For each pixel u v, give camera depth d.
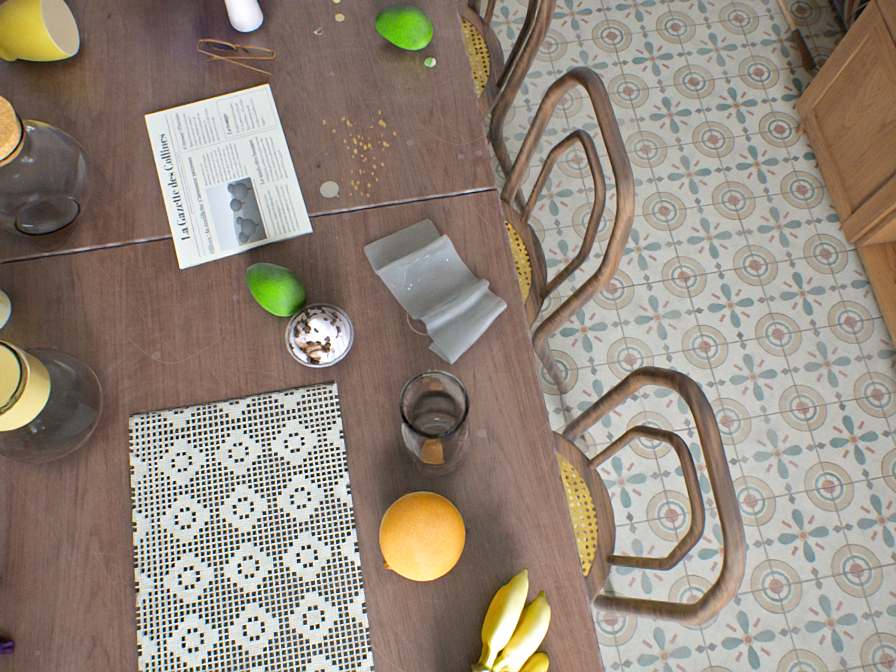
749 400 1.864
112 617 0.975
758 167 2.079
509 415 1.067
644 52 2.199
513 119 2.119
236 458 1.040
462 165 1.197
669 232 2.011
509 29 2.219
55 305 1.112
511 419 1.066
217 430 1.055
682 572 1.730
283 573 0.995
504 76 1.564
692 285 1.962
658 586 1.720
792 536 1.759
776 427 1.843
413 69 1.255
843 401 1.867
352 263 1.140
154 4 1.291
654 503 1.780
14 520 1.012
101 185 1.177
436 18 1.290
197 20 1.282
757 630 1.692
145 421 1.055
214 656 0.961
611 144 1.076
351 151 1.203
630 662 1.667
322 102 1.232
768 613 1.704
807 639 1.687
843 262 1.989
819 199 2.049
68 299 1.115
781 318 1.935
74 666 0.955
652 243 2.000
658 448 1.822
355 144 1.207
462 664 0.962
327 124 1.219
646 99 2.146
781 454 1.821
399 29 1.212
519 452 1.051
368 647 0.967
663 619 1.081
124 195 1.172
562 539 1.013
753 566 1.736
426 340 1.102
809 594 1.718
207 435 1.048
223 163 1.187
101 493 1.025
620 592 1.714
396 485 1.034
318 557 0.996
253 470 1.038
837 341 1.917
